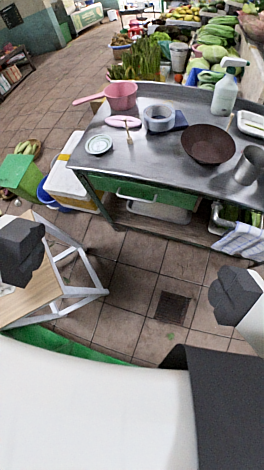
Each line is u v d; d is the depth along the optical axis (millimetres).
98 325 1213
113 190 730
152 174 566
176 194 616
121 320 1205
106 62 2121
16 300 617
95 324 1217
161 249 1295
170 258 1271
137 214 1164
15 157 1180
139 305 1217
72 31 2640
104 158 605
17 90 2288
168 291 1218
